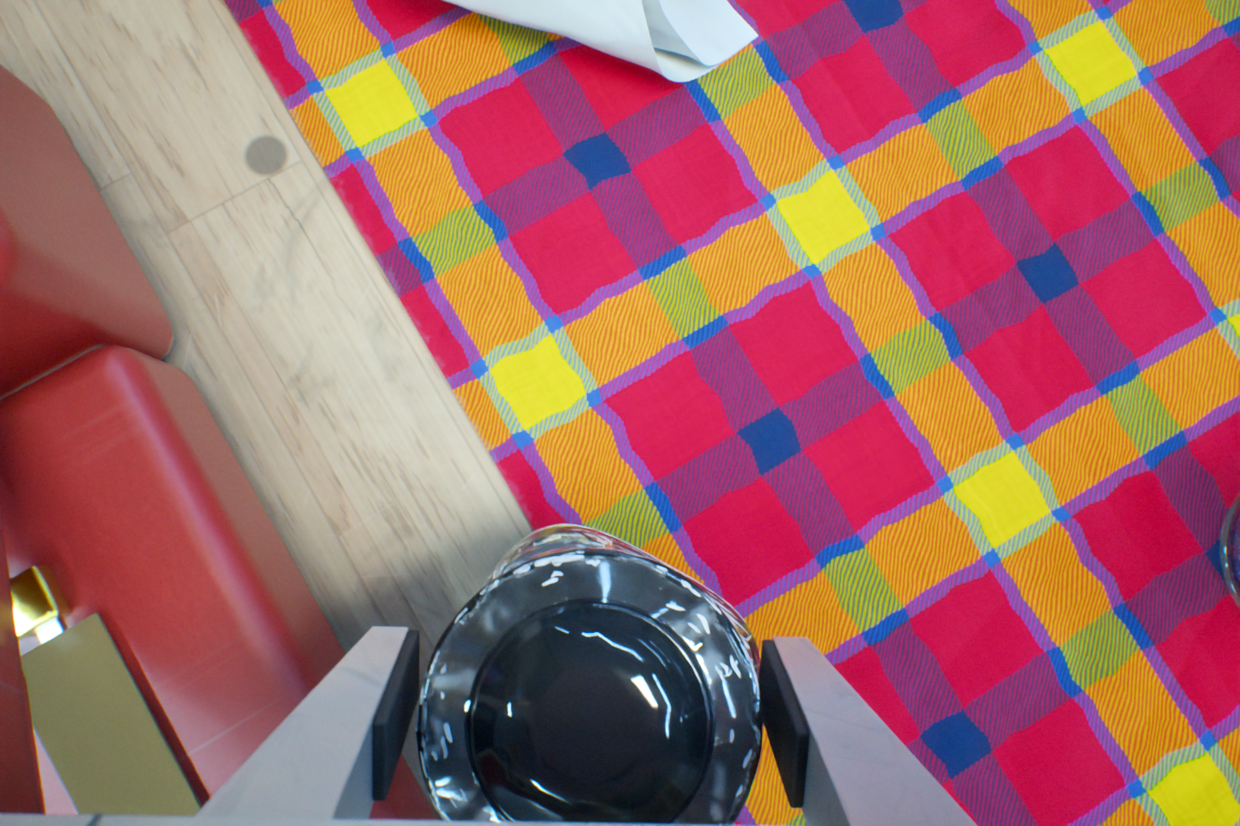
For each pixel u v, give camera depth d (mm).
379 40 307
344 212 301
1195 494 298
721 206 304
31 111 265
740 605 289
